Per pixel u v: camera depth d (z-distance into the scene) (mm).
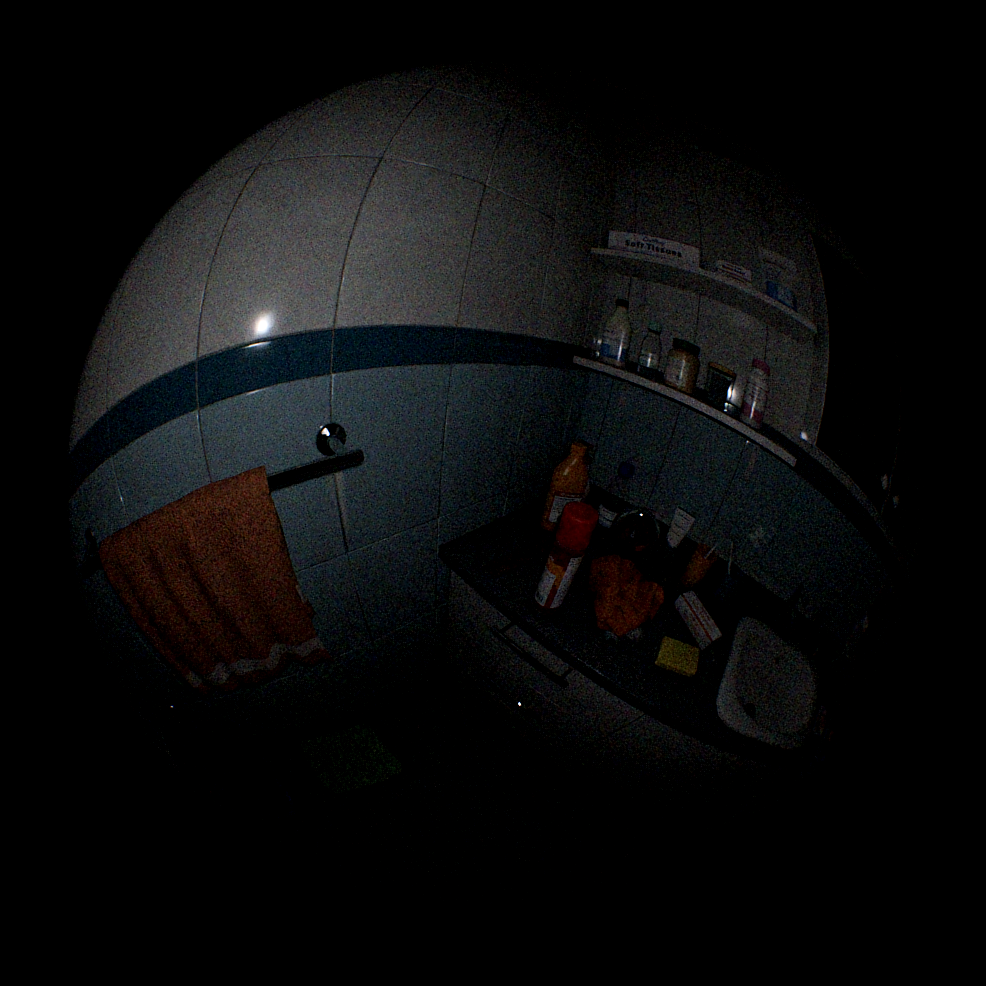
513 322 509
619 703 427
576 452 653
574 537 432
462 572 607
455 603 735
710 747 257
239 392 239
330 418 362
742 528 566
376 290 310
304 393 314
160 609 122
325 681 551
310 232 188
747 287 280
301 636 346
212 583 205
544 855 258
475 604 667
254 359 236
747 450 521
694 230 375
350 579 505
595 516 431
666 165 256
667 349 606
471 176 260
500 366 543
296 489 361
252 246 138
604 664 426
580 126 207
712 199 250
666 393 510
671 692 356
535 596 528
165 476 173
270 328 232
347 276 269
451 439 543
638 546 618
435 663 925
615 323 583
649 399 689
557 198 385
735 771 169
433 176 228
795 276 176
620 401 748
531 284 487
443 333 423
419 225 284
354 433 399
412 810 467
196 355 162
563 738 590
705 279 359
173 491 190
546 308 548
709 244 370
